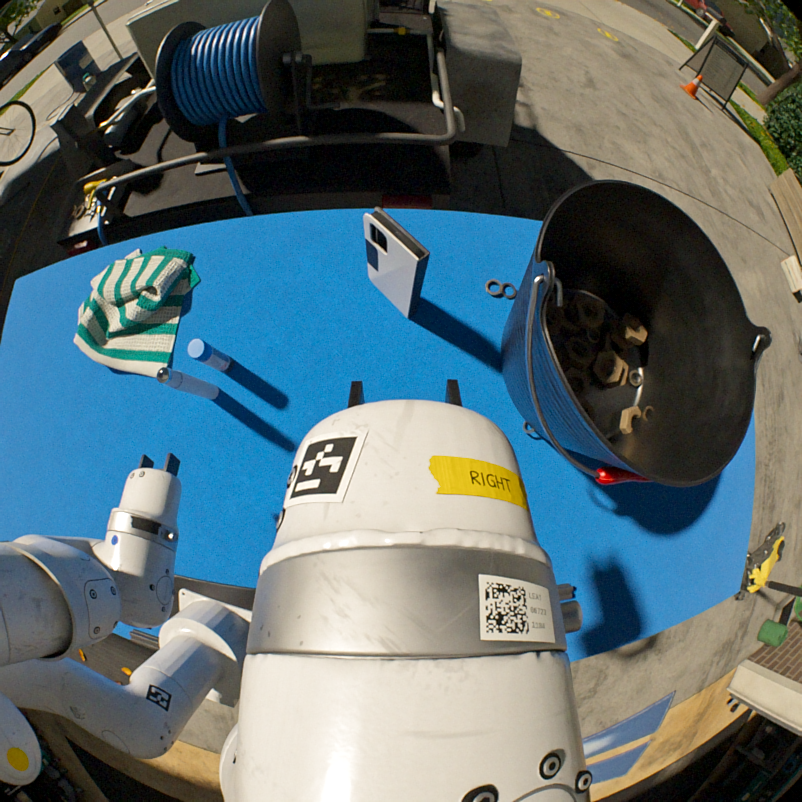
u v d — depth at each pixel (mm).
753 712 919
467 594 53
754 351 272
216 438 473
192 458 468
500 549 63
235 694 329
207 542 453
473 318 504
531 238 526
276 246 512
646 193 300
